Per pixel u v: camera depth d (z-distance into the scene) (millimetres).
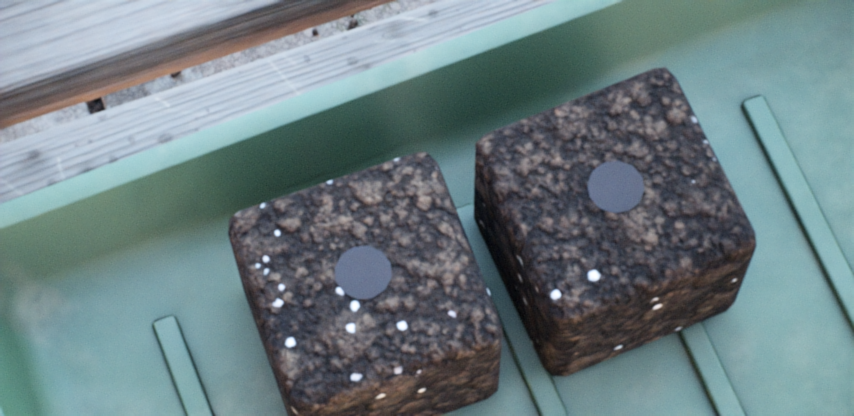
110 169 494
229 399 504
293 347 458
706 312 496
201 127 531
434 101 510
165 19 541
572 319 461
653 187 468
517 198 468
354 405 464
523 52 508
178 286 514
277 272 463
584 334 472
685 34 525
